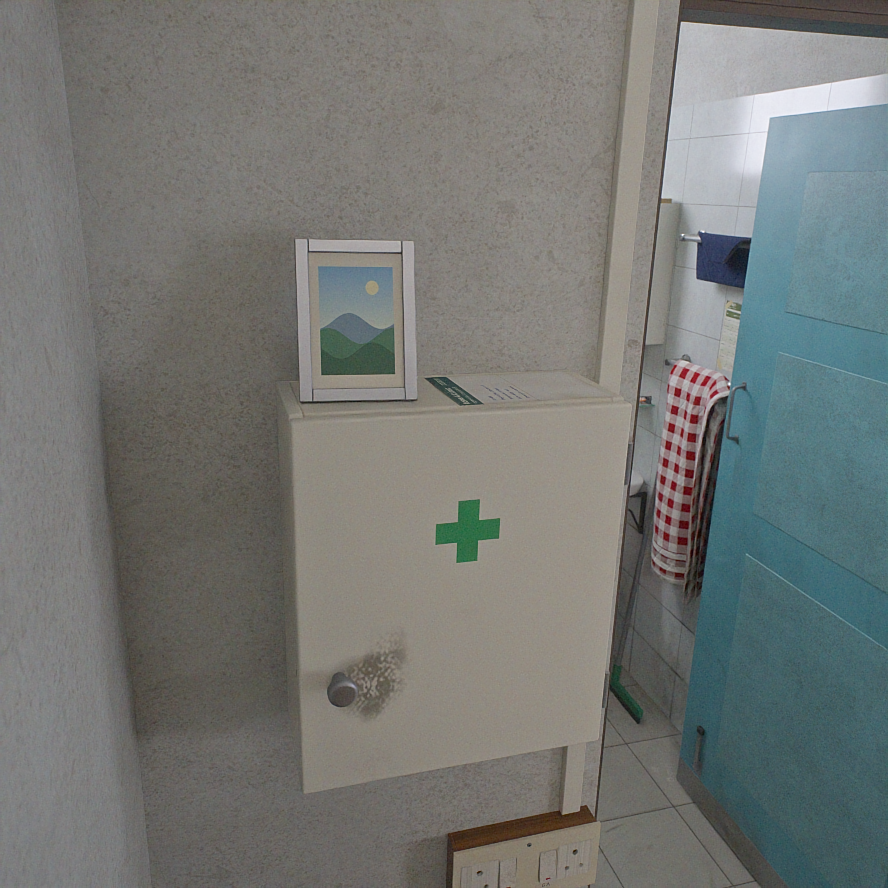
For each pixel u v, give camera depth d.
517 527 0.707
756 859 2.226
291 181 0.689
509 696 0.761
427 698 0.735
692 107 2.547
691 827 2.421
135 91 0.636
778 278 1.990
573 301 0.798
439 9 0.681
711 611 2.350
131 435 0.715
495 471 0.683
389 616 0.697
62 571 0.486
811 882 2.021
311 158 0.688
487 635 0.733
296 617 0.675
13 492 0.383
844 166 1.770
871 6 0.857
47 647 0.434
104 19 0.617
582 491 0.714
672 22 0.741
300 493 0.639
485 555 0.706
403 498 0.666
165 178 0.661
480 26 0.695
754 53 2.268
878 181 1.682
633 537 3.074
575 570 0.738
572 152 0.751
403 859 0.953
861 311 1.744
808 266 1.887
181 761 0.829
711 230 2.488
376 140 0.698
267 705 0.838
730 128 2.373
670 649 2.869
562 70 0.726
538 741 0.788
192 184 0.668
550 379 0.771
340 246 0.661
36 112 0.503
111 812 0.620
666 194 2.715
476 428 0.666
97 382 0.682
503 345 0.790
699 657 2.426
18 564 0.384
